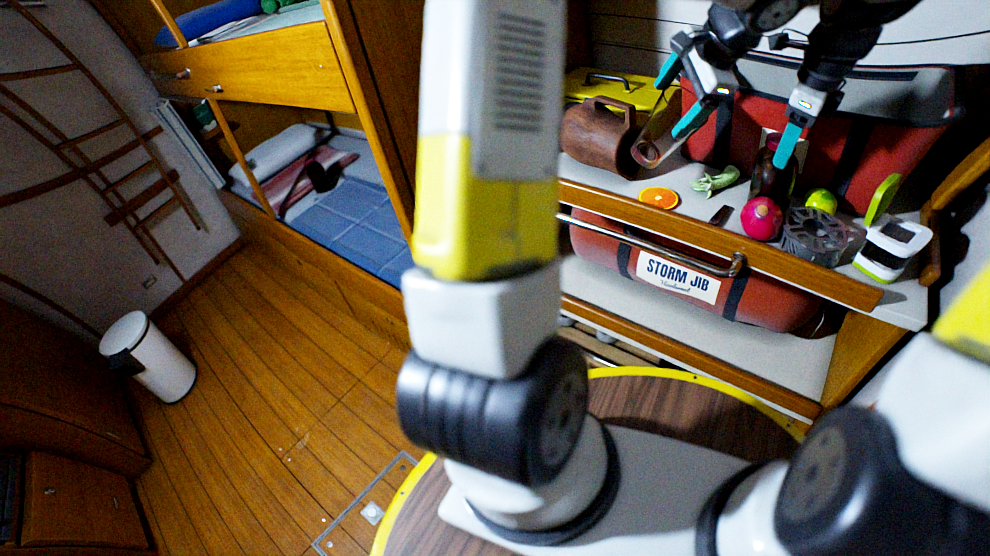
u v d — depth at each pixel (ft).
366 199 5.910
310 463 4.923
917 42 2.256
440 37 0.852
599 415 1.756
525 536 1.264
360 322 6.124
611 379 1.864
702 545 1.115
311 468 4.871
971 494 0.588
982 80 2.225
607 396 1.811
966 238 1.815
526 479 0.950
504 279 0.923
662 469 1.392
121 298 6.718
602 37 3.698
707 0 2.837
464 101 0.809
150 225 6.788
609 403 1.786
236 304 7.304
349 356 6.043
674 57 1.926
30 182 5.286
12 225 5.310
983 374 0.585
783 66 2.613
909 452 0.631
